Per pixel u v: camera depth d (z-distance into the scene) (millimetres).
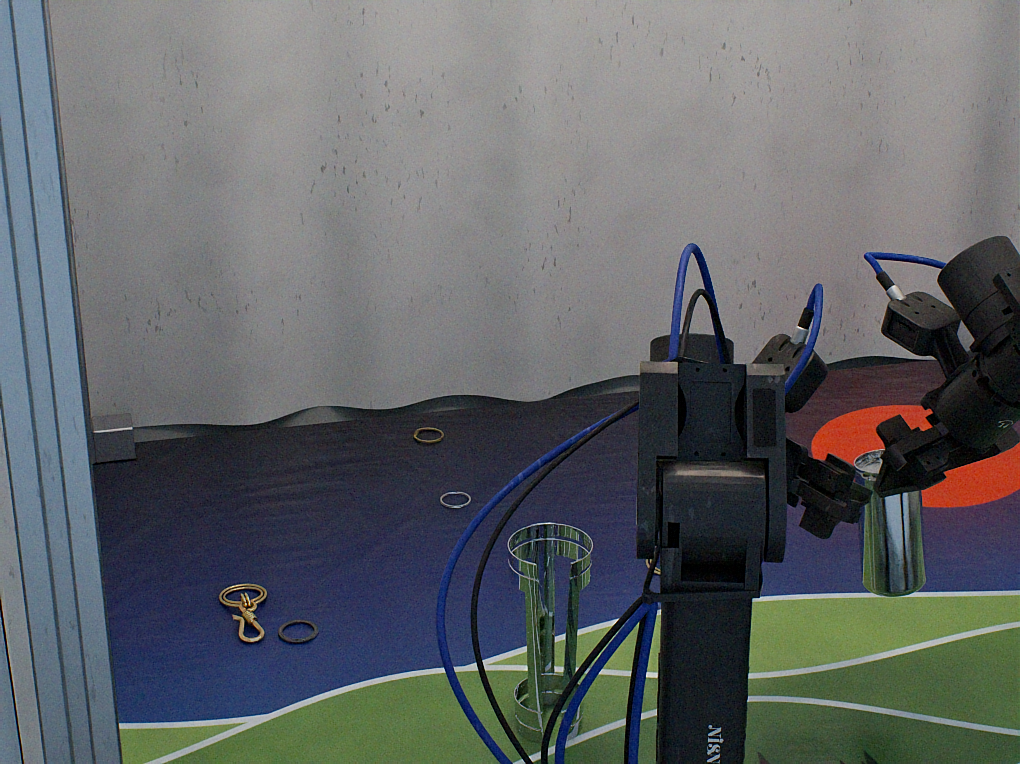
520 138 2070
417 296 2141
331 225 2097
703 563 1194
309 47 2013
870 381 2237
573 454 2086
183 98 1997
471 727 1662
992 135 2198
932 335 1568
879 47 2135
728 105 2113
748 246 2179
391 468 2061
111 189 2029
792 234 2189
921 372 2257
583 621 1804
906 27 2131
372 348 2149
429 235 2118
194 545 1925
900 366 2270
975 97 2162
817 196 2181
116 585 1861
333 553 1911
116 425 2069
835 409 2176
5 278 953
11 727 1097
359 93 2029
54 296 962
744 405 1225
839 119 2150
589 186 2132
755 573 1182
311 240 2102
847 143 2167
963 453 1639
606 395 2208
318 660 1750
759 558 1177
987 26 2133
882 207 2217
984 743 1640
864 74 2141
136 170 2024
